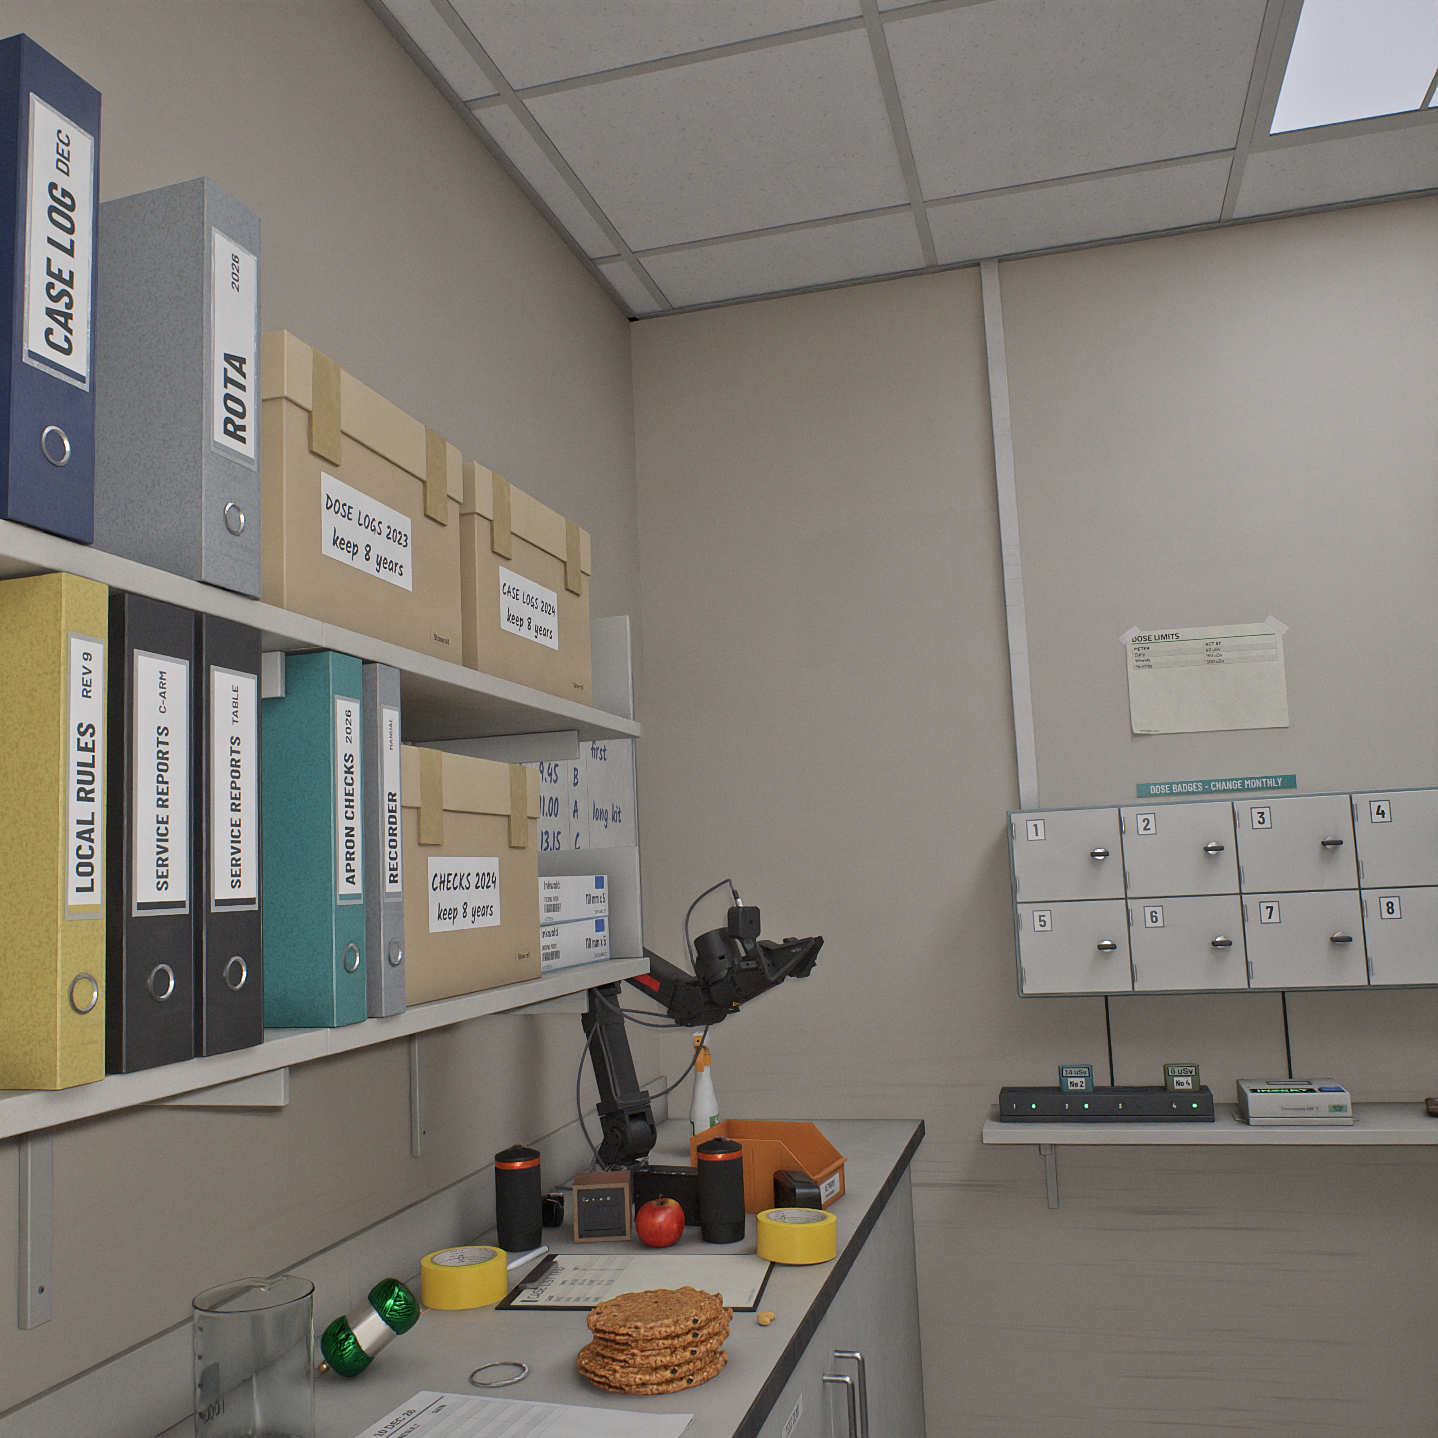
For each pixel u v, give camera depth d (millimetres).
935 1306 2643
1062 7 1994
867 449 2862
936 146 2368
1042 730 2703
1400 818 2317
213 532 970
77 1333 1180
